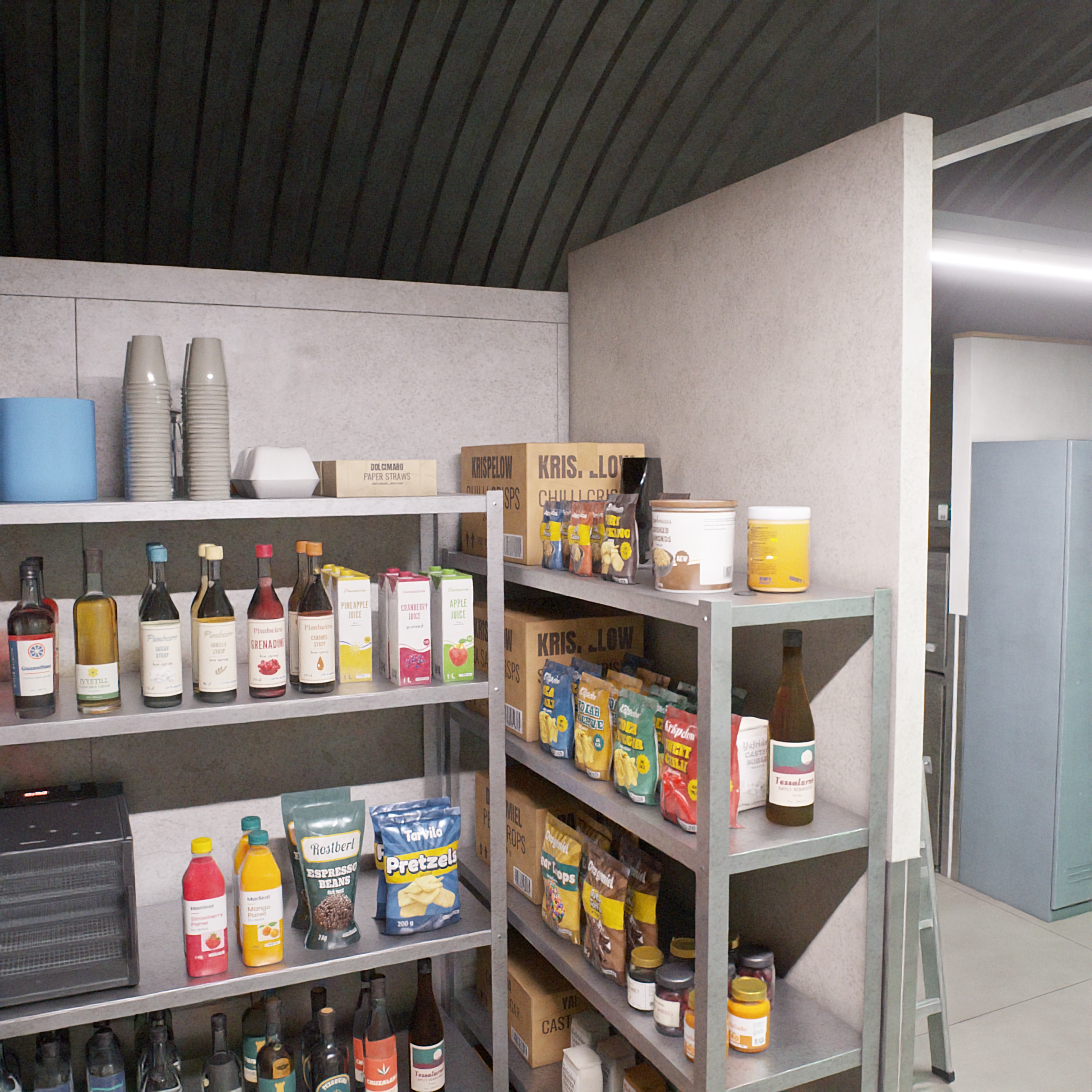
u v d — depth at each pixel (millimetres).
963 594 4532
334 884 2134
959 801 4585
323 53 4471
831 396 1803
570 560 2062
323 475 2192
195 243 5160
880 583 1711
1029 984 3676
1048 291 6629
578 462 2259
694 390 2193
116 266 2261
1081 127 5960
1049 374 4647
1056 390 4672
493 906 2236
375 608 2553
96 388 2260
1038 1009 3501
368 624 2204
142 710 1947
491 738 2209
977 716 4488
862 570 1749
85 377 2250
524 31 4618
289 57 4490
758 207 1969
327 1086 2142
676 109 5215
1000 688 4370
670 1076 1694
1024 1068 3152
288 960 2097
